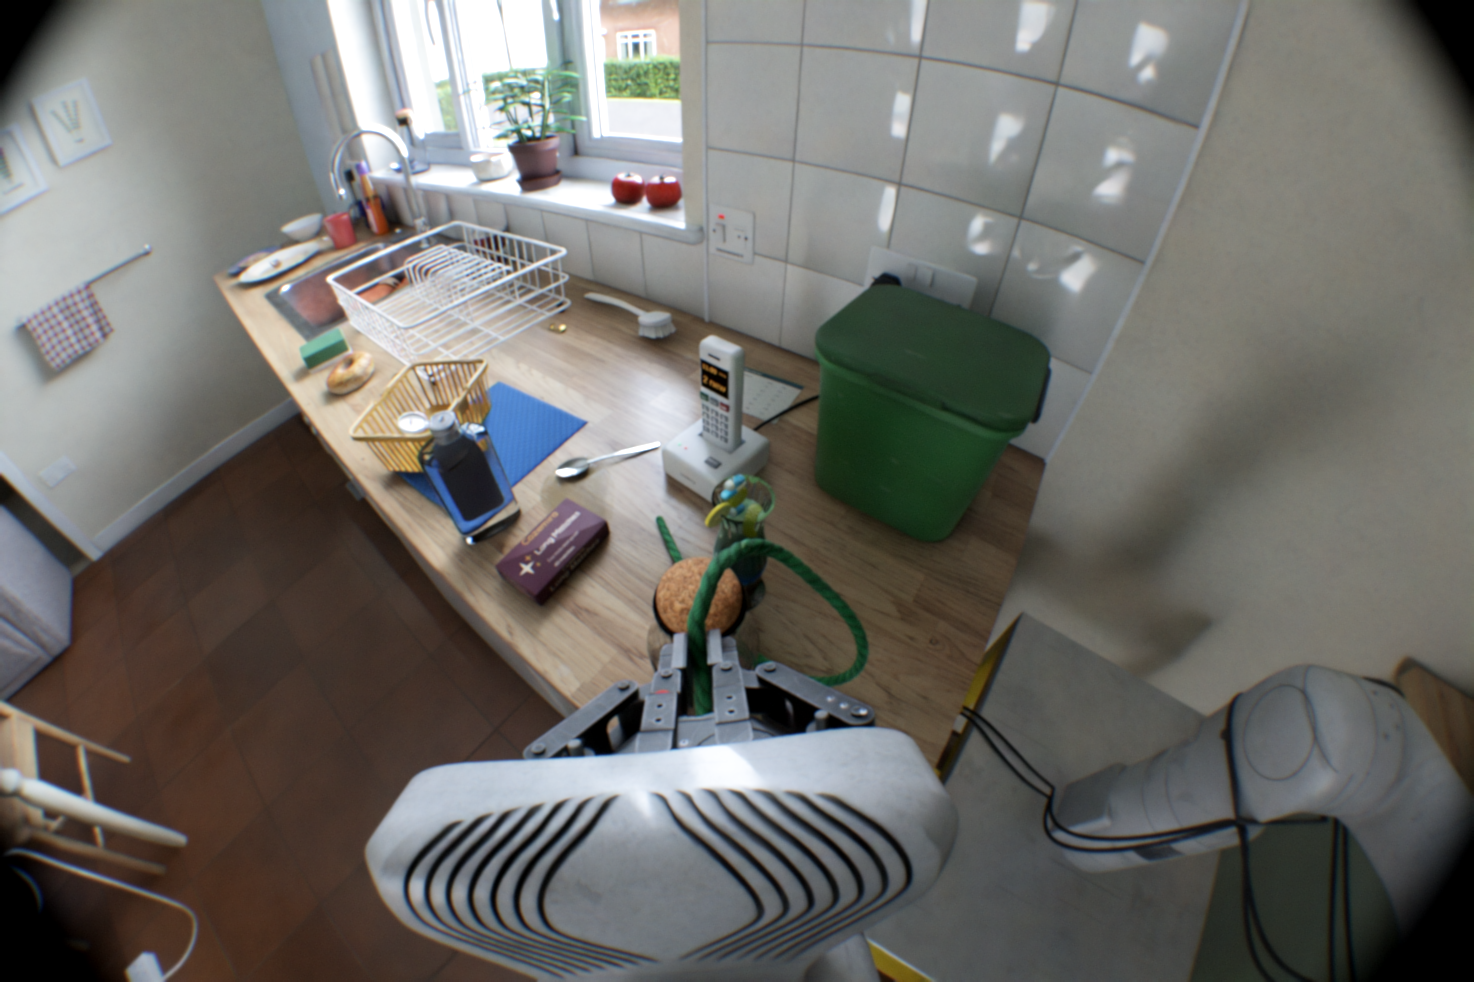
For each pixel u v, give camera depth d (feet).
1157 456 1.770
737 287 2.611
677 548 1.729
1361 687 0.558
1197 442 1.625
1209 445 1.596
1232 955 1.393
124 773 2.864
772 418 2.230
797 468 2.051
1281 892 1.380
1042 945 1.045
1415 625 1.204
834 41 1.571
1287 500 1.460
